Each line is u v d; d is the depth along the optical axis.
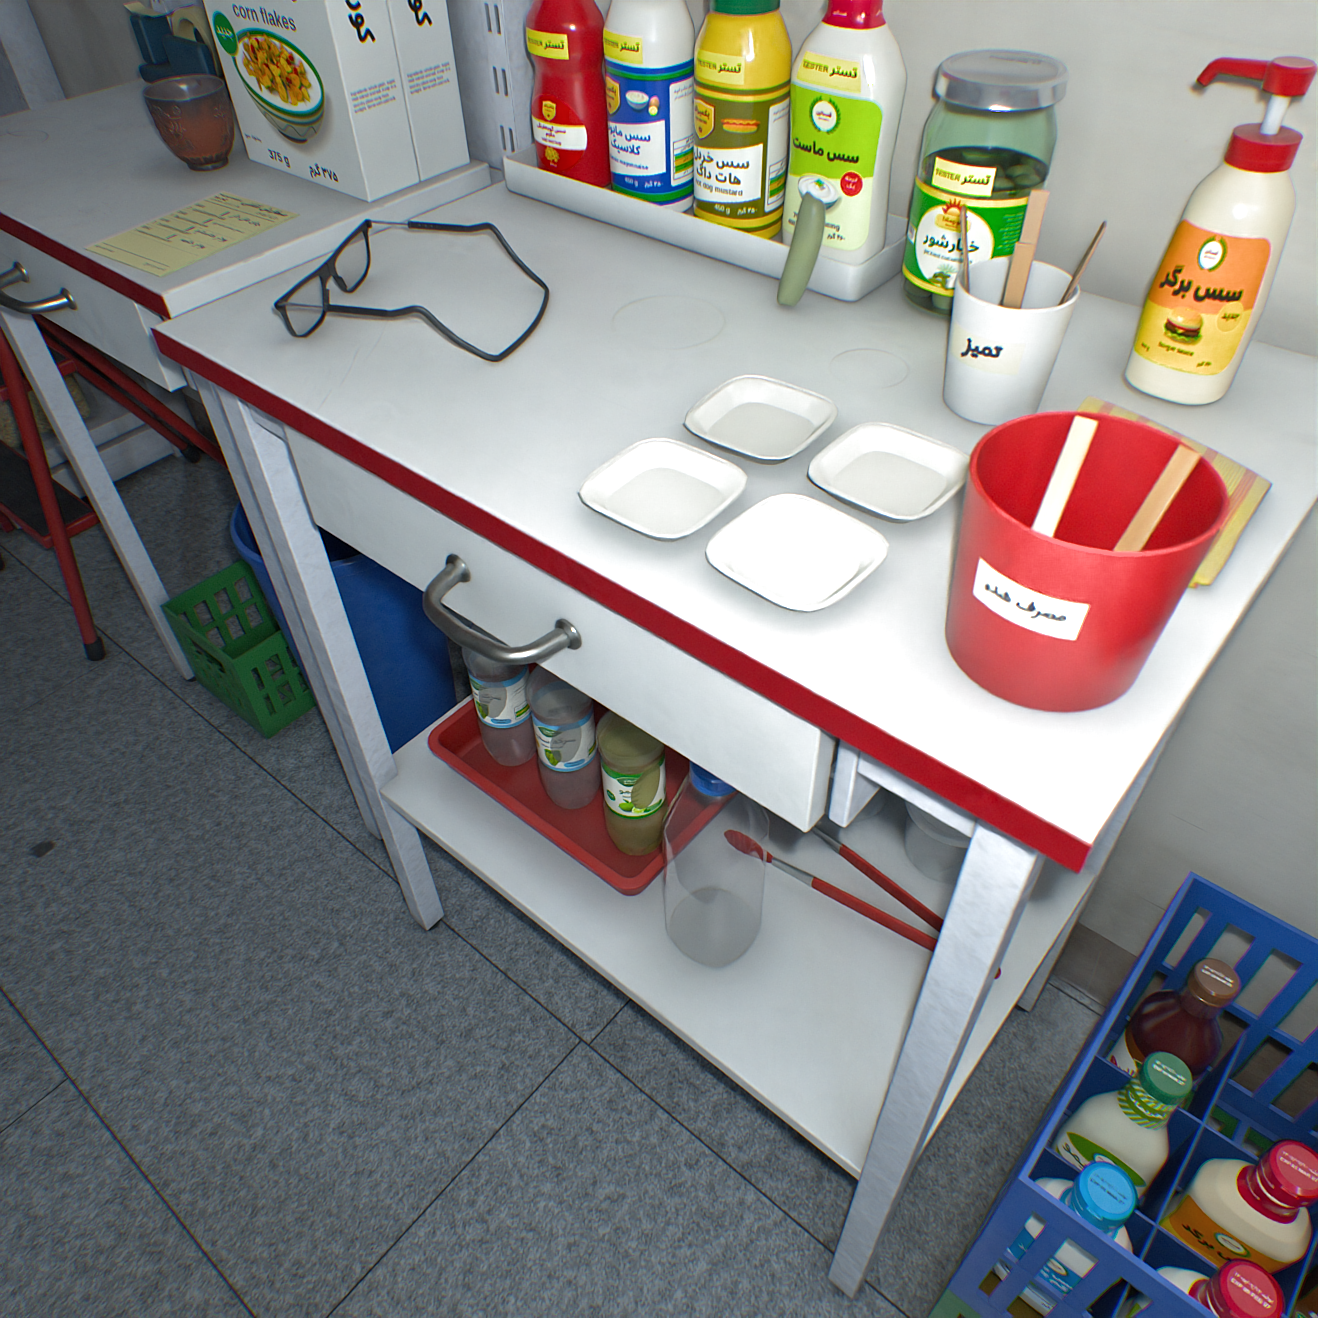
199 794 1.469
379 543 0.703
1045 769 0.429
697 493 0.569
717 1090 1.152
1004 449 0.450
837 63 0.659
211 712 1.582
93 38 1.490
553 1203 1.073
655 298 0.743
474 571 0.635
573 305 0.738
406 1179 1.093
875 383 0.652
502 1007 1.229
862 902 0.949
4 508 1.589
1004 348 0.574
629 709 0.604
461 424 0.629
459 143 0.981
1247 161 0.540
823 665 0.475
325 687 1.177
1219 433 0.602
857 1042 0.880
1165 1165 0.877
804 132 0.703
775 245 0.740
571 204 0.850
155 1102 1.158
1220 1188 0.753
